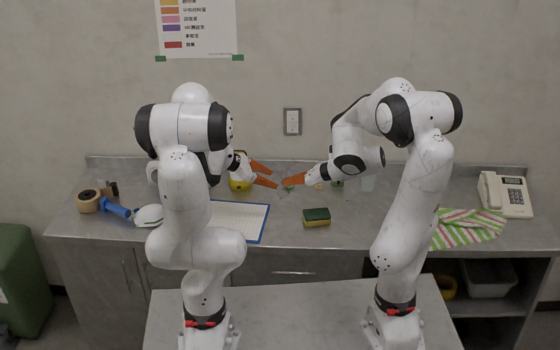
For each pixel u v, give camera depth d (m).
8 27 1.802
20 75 1.915
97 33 1.805
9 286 2.100
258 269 1.764
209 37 1.793
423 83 1.831
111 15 1.765
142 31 1.794
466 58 1.763
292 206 1.871
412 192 1.133
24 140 2.086
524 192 1.829
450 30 1.713
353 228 1.753
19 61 1.881
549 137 1.906
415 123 1.078
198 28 1.777
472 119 1.894
